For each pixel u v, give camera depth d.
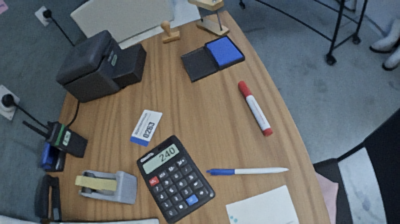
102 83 0.461
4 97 0.330
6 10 0.344
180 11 0.714
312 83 1.130
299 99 1.102
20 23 0.417
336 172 0.448
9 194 0.285
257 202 0.259
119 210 0.315
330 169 0.461
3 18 0.336
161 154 0.336
